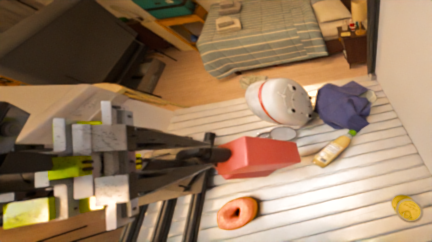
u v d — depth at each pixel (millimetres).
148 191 159
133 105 785
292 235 337
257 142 245
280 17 1656
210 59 1564
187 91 1800
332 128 471
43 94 627
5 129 101
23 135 526
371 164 420
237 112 521
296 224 347
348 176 396
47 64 1142
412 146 429
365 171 400
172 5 1621
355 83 562
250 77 1836
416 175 389
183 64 2072
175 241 342
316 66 1920
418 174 390
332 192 378
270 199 387
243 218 328
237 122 500
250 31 1519
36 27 1147
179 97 1756
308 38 1573
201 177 387
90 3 1479
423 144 368
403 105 403
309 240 331
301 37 1550
